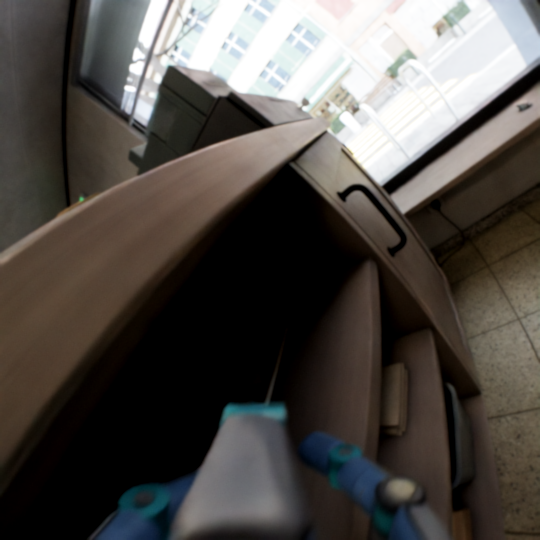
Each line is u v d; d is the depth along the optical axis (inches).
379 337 7.40
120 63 30.16
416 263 18.43
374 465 2.23
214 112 10.21
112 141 42.94
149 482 11.46
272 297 15.15
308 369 8.54
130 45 27.25
